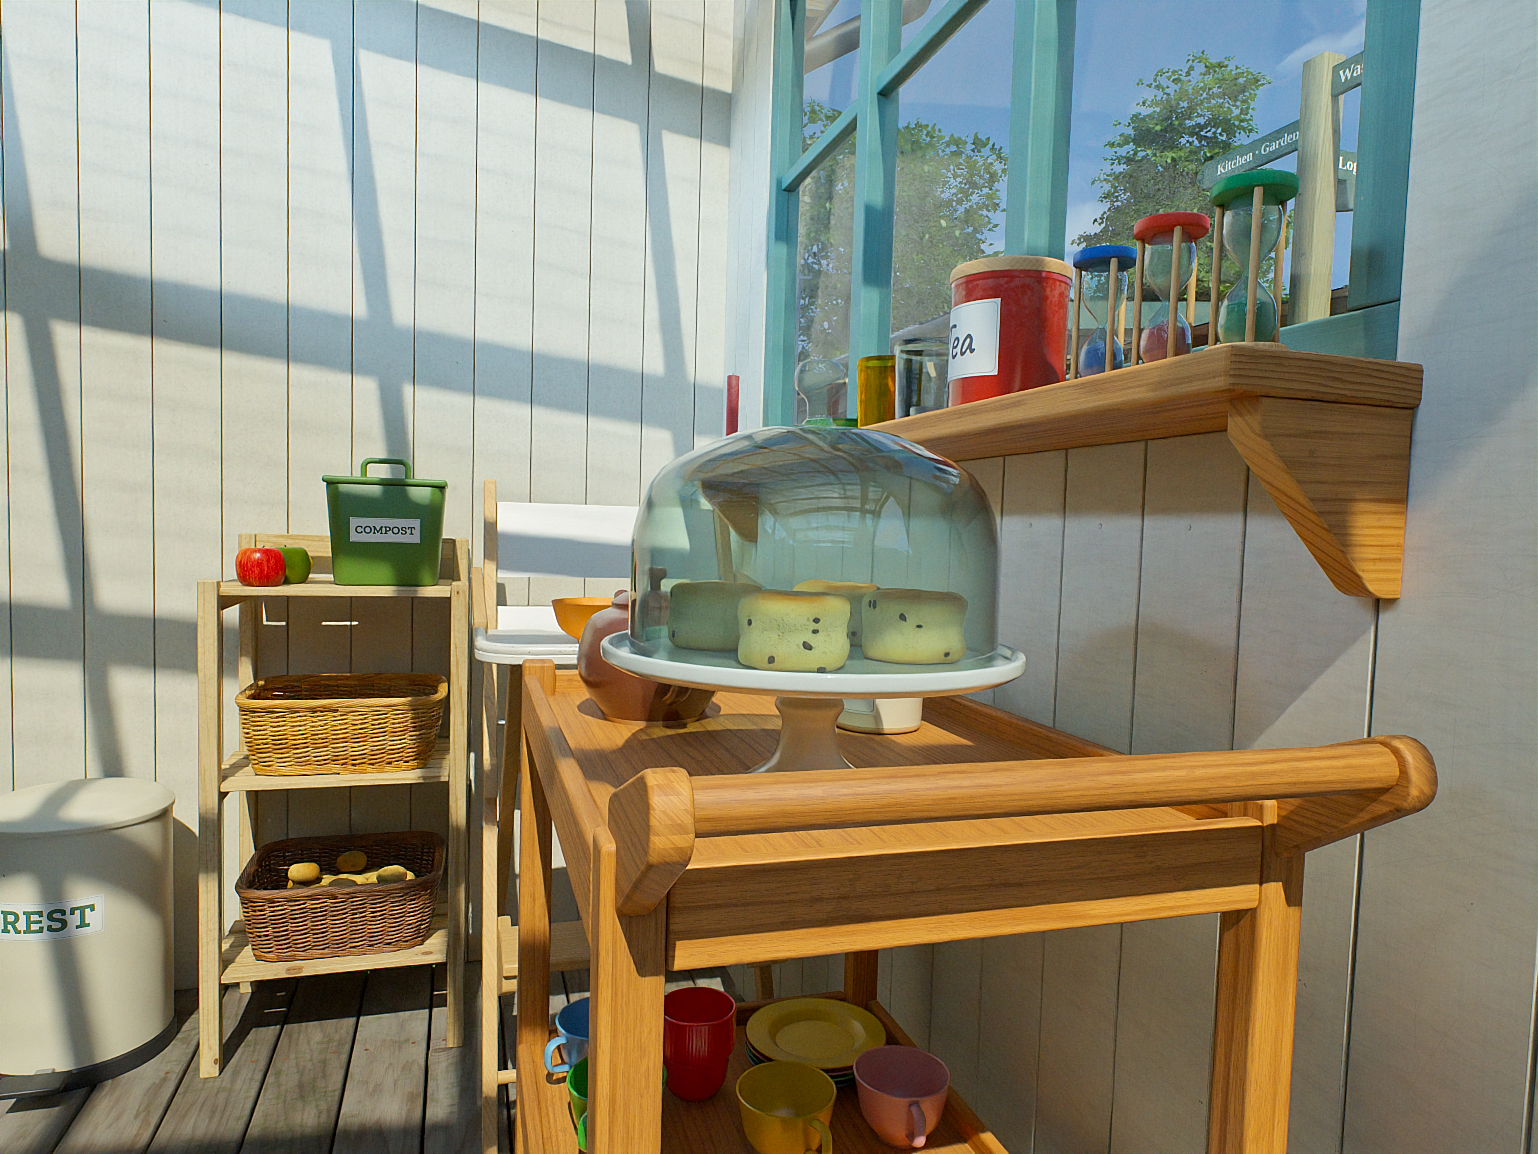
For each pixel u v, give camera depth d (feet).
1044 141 3.176
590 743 2.634
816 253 82.561
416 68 6.110
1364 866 1.945
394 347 6.161
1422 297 1.840
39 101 5.529
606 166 6.469
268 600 6.045
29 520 5.649
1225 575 2.308
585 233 6.458
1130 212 53.538
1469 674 1.747
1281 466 1.774
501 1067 5.304
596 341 6.526
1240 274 50.097
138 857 5.158
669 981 6.360
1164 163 50.934
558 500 6.522
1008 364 2.665
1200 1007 2.370
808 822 1.306
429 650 6.344
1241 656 2.258
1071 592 2.890
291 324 5.981
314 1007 5.887
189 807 5.993
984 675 1.779
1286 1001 1.883
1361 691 1.956
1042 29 3.147
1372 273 1.957
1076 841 1.718
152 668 5.884
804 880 1.570
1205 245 51.043
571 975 6.405
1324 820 1.744
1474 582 1.740
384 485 5.387
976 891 1.665
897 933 1.625
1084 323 17.844
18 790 5.314
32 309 5.585
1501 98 1.704
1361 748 1.613
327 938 5.341
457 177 6.203
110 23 5.604
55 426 5.655
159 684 5.900
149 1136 4.643
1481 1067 1.719
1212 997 2.333
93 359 5.689
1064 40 3.173
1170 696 2.482
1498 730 1.697
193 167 5.773
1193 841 1.792
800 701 2.050
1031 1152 3.060
